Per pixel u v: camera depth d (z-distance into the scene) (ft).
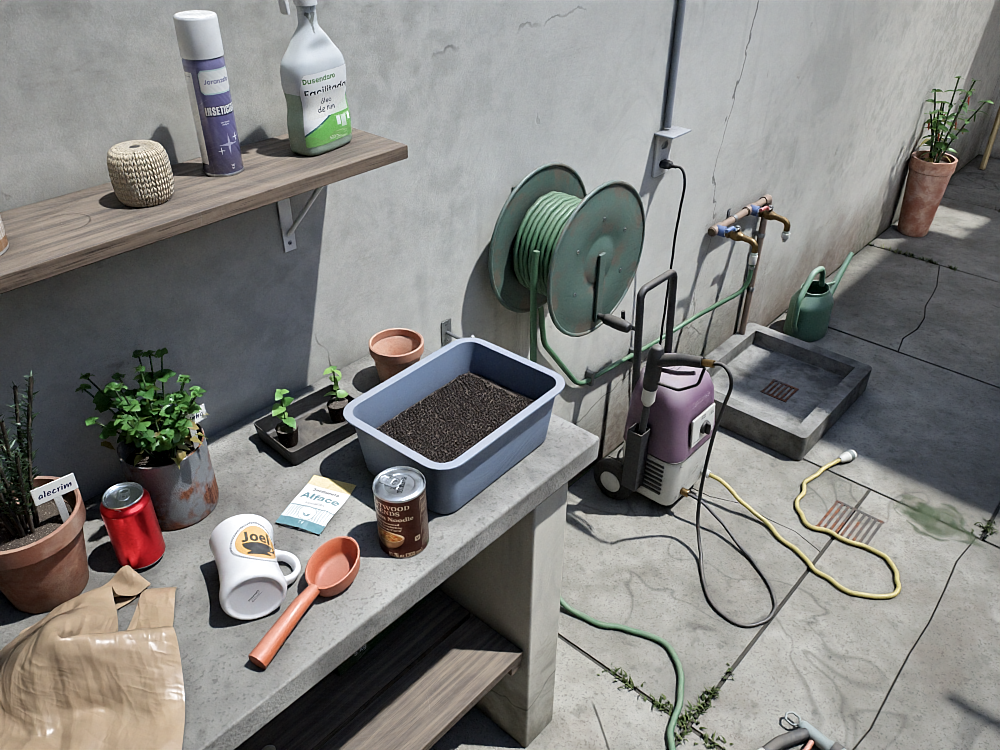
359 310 5.282
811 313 10.725
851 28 9.655
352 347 5.361
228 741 3.230
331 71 3.945
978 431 9.369
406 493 3.779
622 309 7.984
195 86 3.584
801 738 6.083
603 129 6.587
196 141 4.005
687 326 9.319
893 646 6.886
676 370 7.707
